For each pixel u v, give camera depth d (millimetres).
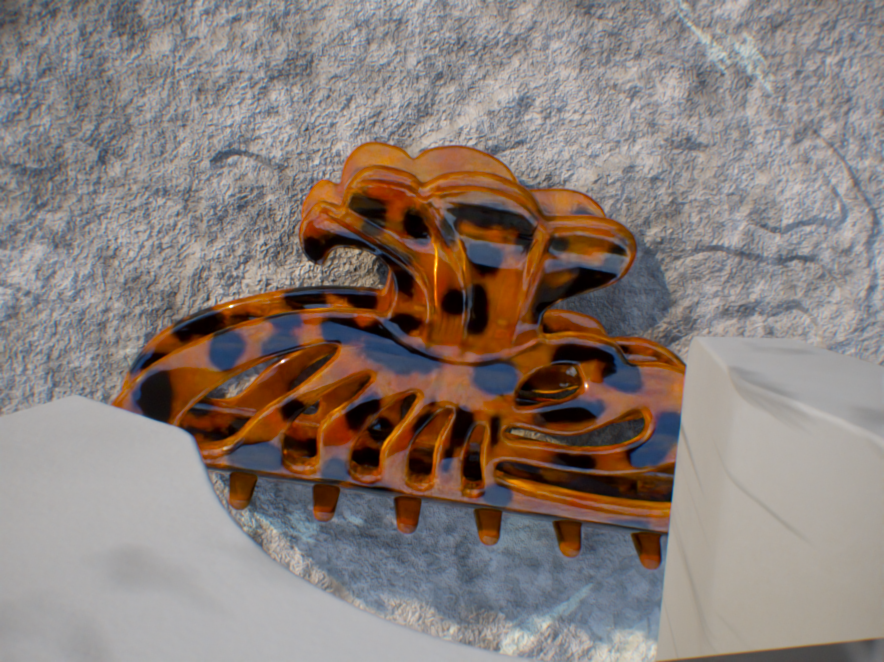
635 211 230
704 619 146
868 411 121
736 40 225
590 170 228
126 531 98
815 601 125
